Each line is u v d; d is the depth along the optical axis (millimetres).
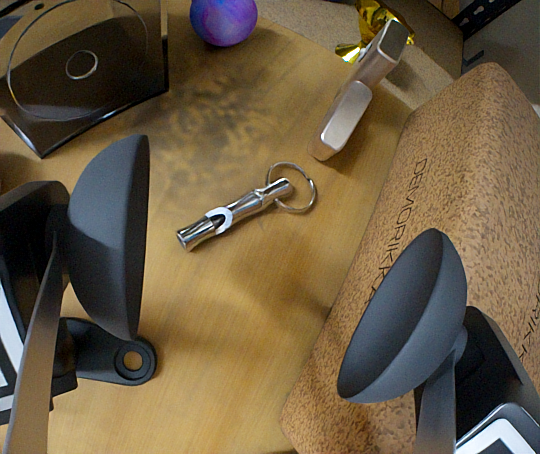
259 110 106
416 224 83
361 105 81
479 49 167
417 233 81
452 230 66
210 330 130
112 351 121
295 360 140
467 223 61
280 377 141
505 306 66
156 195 112
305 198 120
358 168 119
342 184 120
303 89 104
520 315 68
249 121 107
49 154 98
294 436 116
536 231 62
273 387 141
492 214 58
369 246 111
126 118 99
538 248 63
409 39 119
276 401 144
